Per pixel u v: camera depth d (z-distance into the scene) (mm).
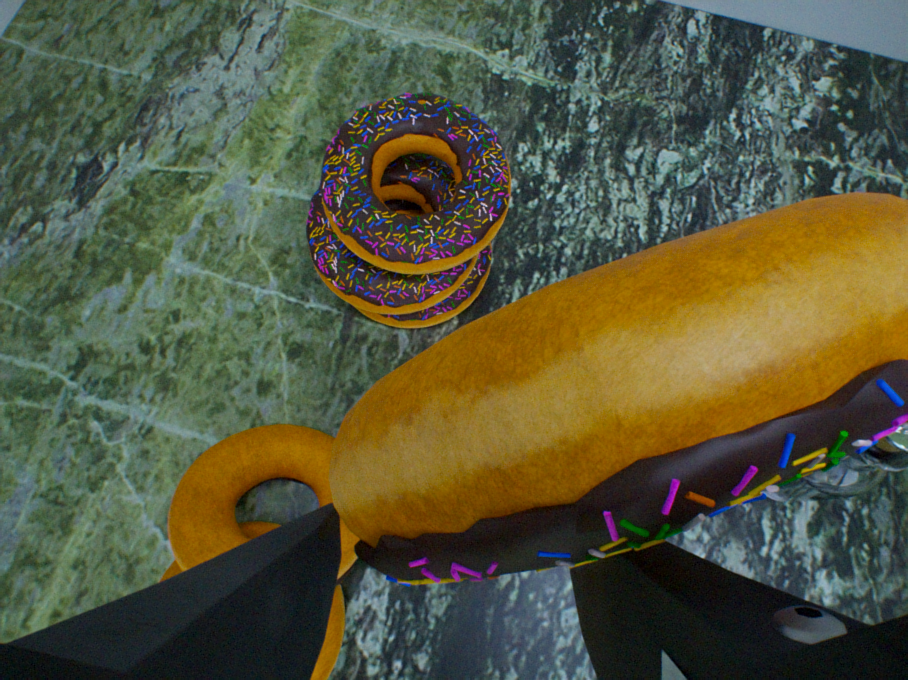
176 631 58
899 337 61
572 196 436
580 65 471
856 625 56
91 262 409
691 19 489
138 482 367
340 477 83
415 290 345
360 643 343
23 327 394
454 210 319
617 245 425
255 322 400
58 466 368
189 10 476
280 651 79
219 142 441
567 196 436
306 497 367
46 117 443
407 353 396
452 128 332
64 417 377
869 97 470
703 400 58
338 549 105
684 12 491
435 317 382
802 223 65
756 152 452
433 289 346
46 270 406
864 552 367
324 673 314
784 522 371
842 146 456
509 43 476
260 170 435
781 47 483
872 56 483
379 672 339
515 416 62
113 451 372
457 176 338
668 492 58
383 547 78
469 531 68
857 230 64
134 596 66
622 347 59
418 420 69
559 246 423
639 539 62
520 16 484
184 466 370
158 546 356
